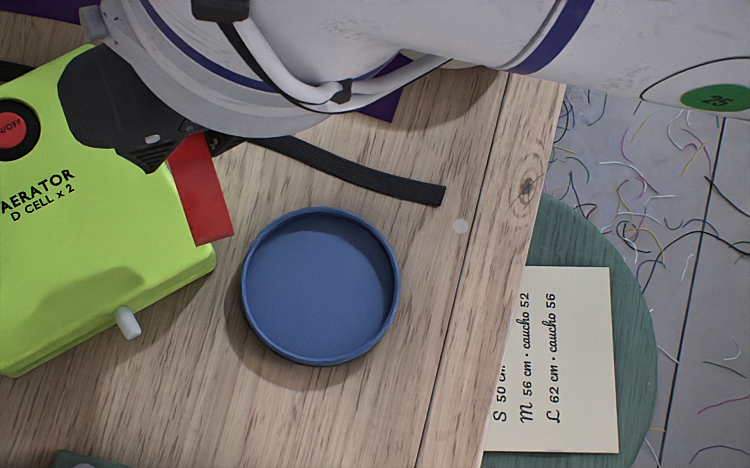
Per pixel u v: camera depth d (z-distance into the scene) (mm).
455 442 691
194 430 688
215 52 367
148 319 702
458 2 324
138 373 694
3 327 658
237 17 332
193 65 384
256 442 687
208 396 692
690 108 374
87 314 662
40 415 687
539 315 1014
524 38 336
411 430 692
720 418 1465
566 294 1020
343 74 376
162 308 704
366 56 367
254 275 707
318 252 712
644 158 1541
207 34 360
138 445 684
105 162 682
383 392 697
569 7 325
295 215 708
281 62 360
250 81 377
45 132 685
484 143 736
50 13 744
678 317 1493
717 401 1470
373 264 712
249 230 717
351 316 704
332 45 350
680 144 1548
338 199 724
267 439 688
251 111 403
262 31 345
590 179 1532
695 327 1491
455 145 735
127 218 675
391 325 706
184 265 671
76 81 472
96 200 677
